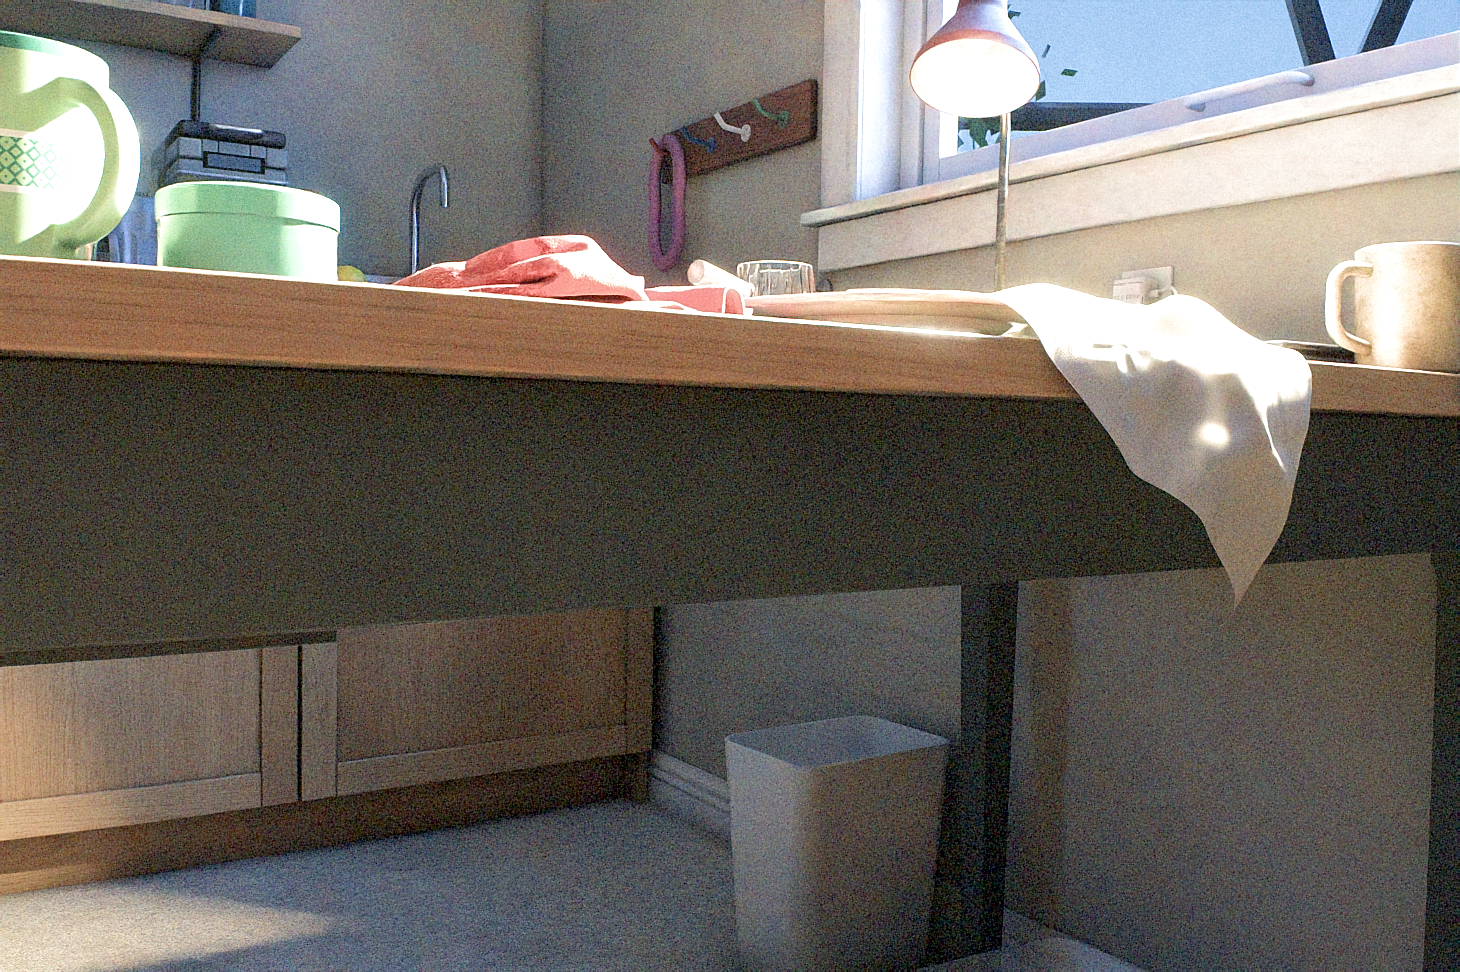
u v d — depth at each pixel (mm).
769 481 624
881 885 1590
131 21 2181
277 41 2299
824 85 1907
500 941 1720
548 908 1841
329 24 2535
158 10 2144
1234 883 1341
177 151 2068
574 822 2245
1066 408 741
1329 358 981
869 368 594
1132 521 779
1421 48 1244
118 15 2148
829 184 1899
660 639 2374
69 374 451
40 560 449
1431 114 1141
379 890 1901
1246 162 1306
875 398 660
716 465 606
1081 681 1515
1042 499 734
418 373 524
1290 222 1280
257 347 440
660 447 589
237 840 2016
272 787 1964
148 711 1865
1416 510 963
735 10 2136
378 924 1770
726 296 656
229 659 1926
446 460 531
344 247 2573
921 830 1622
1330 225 1243
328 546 506
